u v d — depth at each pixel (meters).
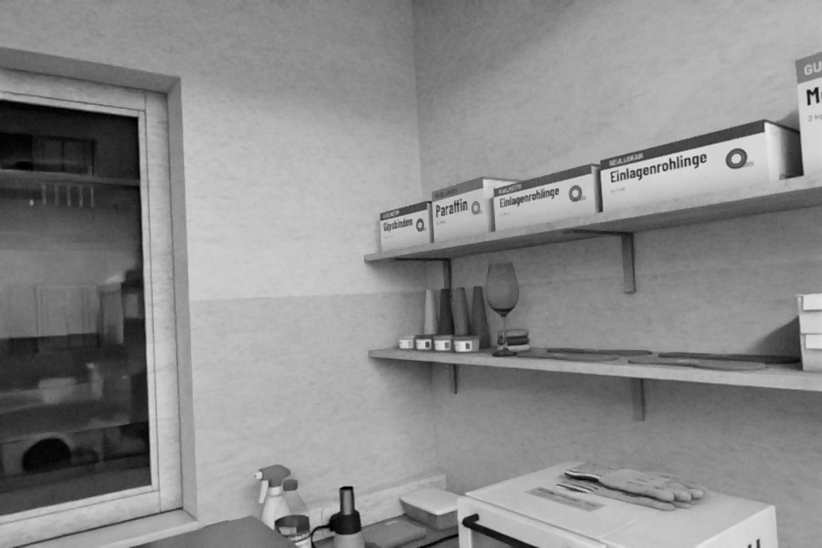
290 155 1.797
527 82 1.681
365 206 1.942
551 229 1.285
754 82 1.198
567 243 1.580
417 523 1.806
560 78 1.588
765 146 0.976
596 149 1.502
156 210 1.687
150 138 1.690
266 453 1.696
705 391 1.291
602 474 1.208
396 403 1.965
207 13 1.675
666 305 1.359
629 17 1.420
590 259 1.523
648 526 0.991
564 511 1.080
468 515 1.170
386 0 2.045
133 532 1.507
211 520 1.595
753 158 0.991
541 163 1.646
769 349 1.186
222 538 1.348
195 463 1.582
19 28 1.408
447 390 1.990
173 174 1.693
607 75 1.472
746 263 1.218
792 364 1.047
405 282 2.017
